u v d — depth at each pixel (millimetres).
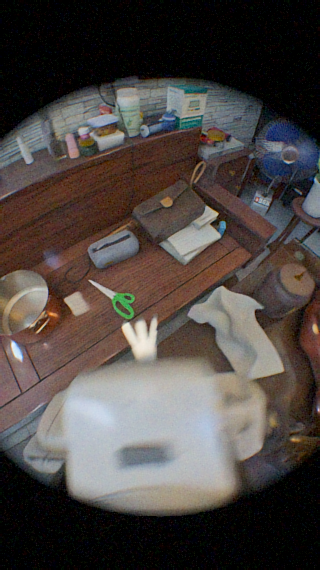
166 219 750
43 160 616
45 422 144
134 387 76
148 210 757
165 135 714
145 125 659
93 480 67
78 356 647
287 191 1500
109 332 688
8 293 693
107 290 757
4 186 549
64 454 126
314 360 445
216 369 490
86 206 755
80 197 708
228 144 967
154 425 73
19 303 724
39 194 600
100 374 84
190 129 755
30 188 563
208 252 865
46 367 625
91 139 583
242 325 473
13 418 544
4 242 637
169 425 73
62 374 617
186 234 826
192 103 660
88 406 74
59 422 144
